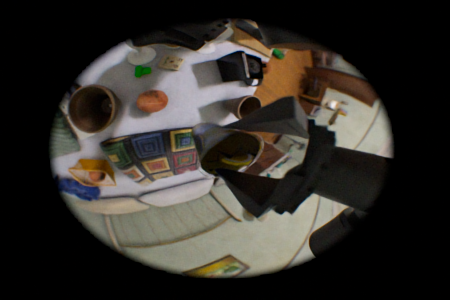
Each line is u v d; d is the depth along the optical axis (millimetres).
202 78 165
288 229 448
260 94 1008
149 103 114
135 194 369
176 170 392
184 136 282
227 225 578
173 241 241
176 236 326
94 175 89
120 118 128
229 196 983
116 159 148
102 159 140
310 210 708
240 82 224
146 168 276
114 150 136
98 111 61
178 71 117
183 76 137
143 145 213
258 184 79
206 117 294
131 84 82
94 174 90
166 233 324
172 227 420
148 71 72
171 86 148
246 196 60
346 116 764
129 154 186
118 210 195
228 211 735
